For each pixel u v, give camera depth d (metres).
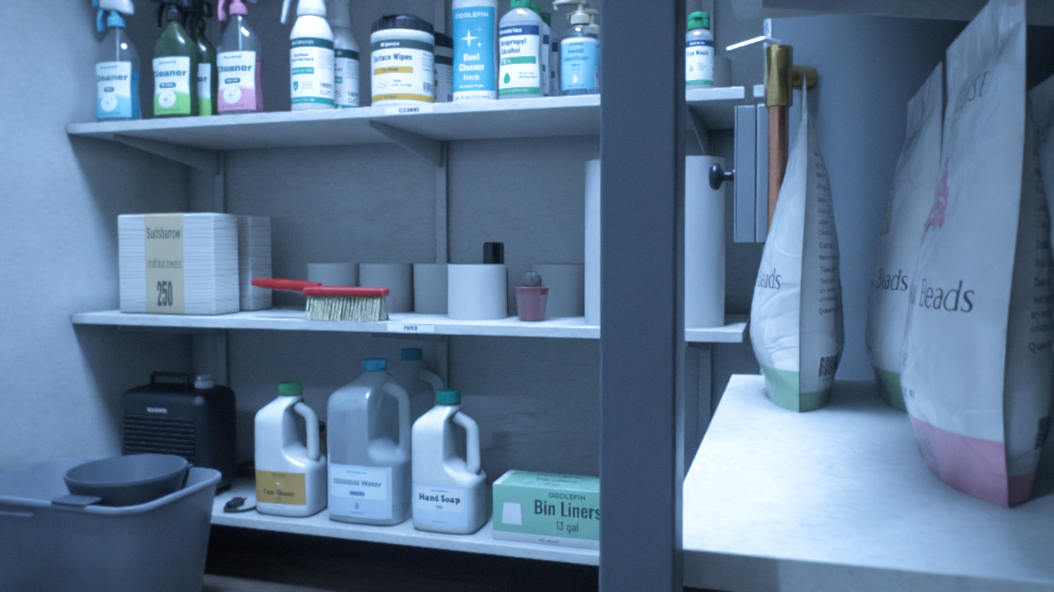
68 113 1.719
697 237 1.399
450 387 1.897
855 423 0.644
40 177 1.656
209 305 1.677
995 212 0.439
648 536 0.334
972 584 0.346
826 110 0.943
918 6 0.745
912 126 0.784
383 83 1.538
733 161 1.700
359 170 1.937
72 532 1.360
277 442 1.632
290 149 1.986
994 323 0.442
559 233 1.809
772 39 0.939
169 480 1.432
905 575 0.353
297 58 1.580
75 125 1.706
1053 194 0.644
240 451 2.064
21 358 1.620
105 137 1.777
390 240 1.923
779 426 0.635
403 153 1.904
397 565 1.768
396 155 1.909
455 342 1.889
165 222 1.699
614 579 0.339
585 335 1.423
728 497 0.455
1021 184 0.423
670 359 0.329
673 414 0.330
